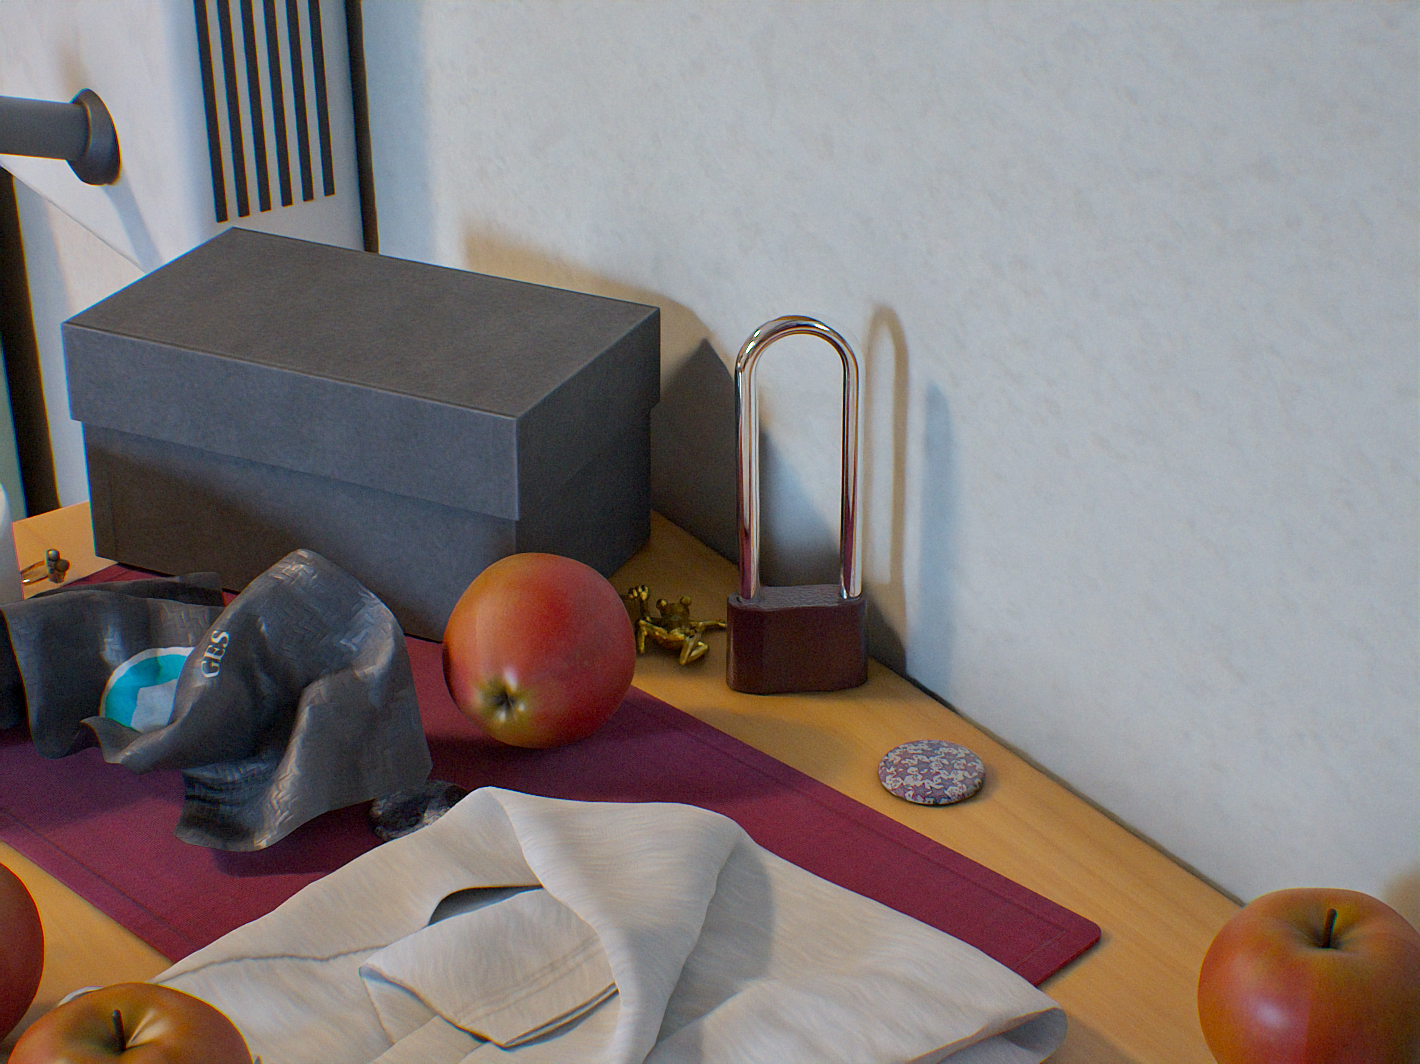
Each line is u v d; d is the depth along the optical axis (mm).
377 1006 838
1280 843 878
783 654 1008
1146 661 909
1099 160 857
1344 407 798
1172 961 871
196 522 1073
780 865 902
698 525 1129
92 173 1295
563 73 1116
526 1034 813
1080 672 940
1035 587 948
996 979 830
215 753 936
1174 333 851
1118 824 940
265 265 1113
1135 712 921
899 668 1034
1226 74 800
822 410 1028
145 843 932
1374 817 837
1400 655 808
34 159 1390
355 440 1018
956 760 965
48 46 1327
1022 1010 816
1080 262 879
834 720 1000
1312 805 860
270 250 1127
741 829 912
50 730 969
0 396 1762
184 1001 758
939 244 938
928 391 968
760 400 1062
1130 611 908
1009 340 921
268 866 919
